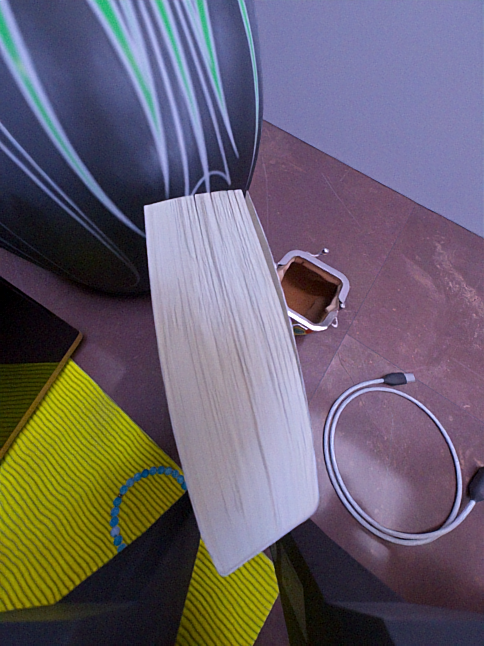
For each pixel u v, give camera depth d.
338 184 0.383
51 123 0.096
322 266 0.242
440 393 0.262
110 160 0.110
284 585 0.072
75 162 0.106
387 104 0.326
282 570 0.074
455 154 0.323
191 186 0.138
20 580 0.167
